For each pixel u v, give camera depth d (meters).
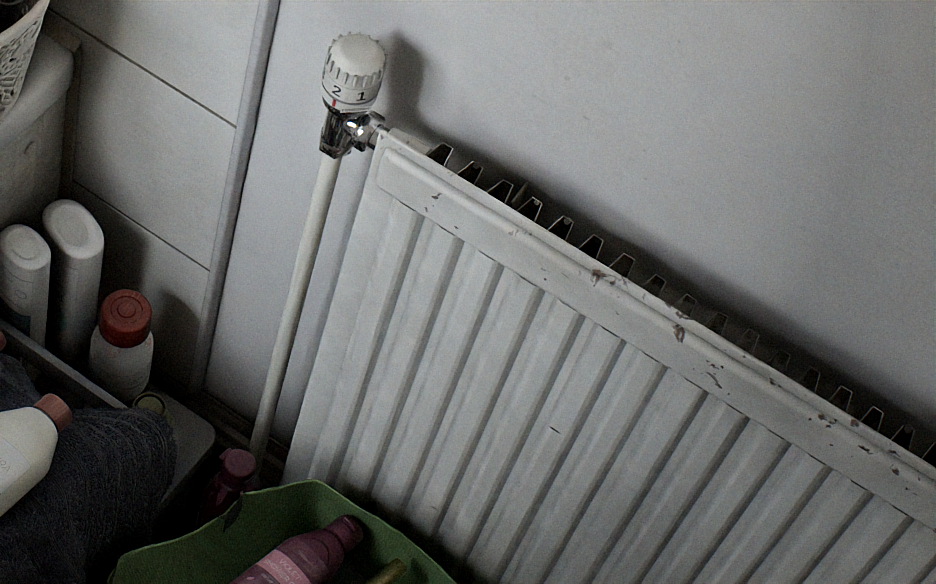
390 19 1.354
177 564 1.595
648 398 1.314
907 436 1.237
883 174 1.156
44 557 1.479
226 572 1.633
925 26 1.071
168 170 1.625
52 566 1.489
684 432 1.313
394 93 1.399
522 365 1.383
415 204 1.337
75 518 1.498
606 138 1.291
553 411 1.390
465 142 1.383
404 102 1.398
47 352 1.662
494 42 1.303
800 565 1.313
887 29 1.090
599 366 1.319
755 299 1.292
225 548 1.623
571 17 1.244
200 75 1.517
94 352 1.704
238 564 1.639
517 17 1.275
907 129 1.123
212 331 1.750
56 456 1.481
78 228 1.668
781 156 1.201
